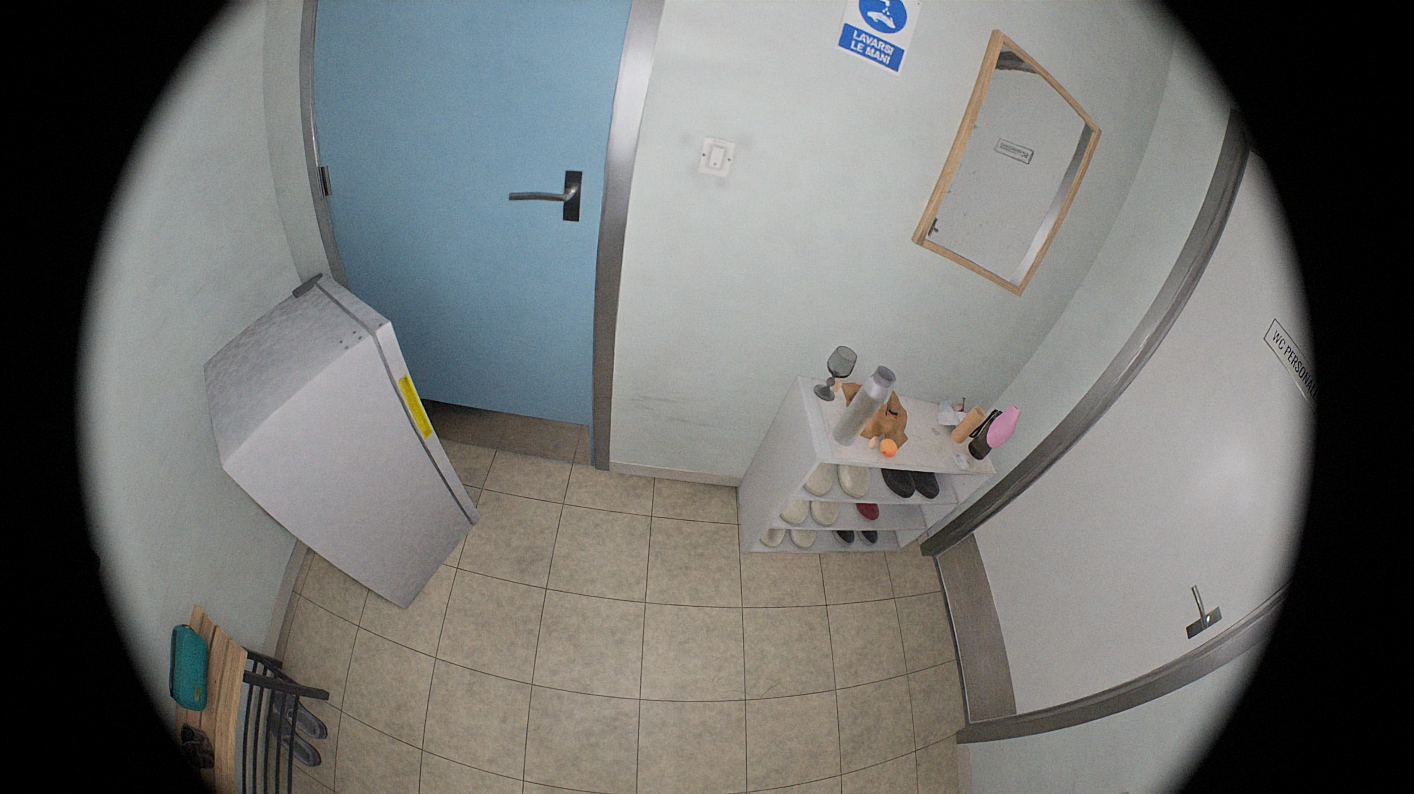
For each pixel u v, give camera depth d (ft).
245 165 1.077
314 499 1.575
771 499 3.658
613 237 2.523
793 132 1.958
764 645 3.509
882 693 3.160
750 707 2.992
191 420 1.106
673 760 2.489
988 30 1.069
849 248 2.561
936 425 3.435
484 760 2.037
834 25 1.361
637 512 4.394
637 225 2.485
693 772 2.419
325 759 1.198
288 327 1.593
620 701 2.847
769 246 2.596
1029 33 0.934
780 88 1.739
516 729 2.378
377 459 2.107
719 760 2.541
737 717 2.900
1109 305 2.054
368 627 2.512
